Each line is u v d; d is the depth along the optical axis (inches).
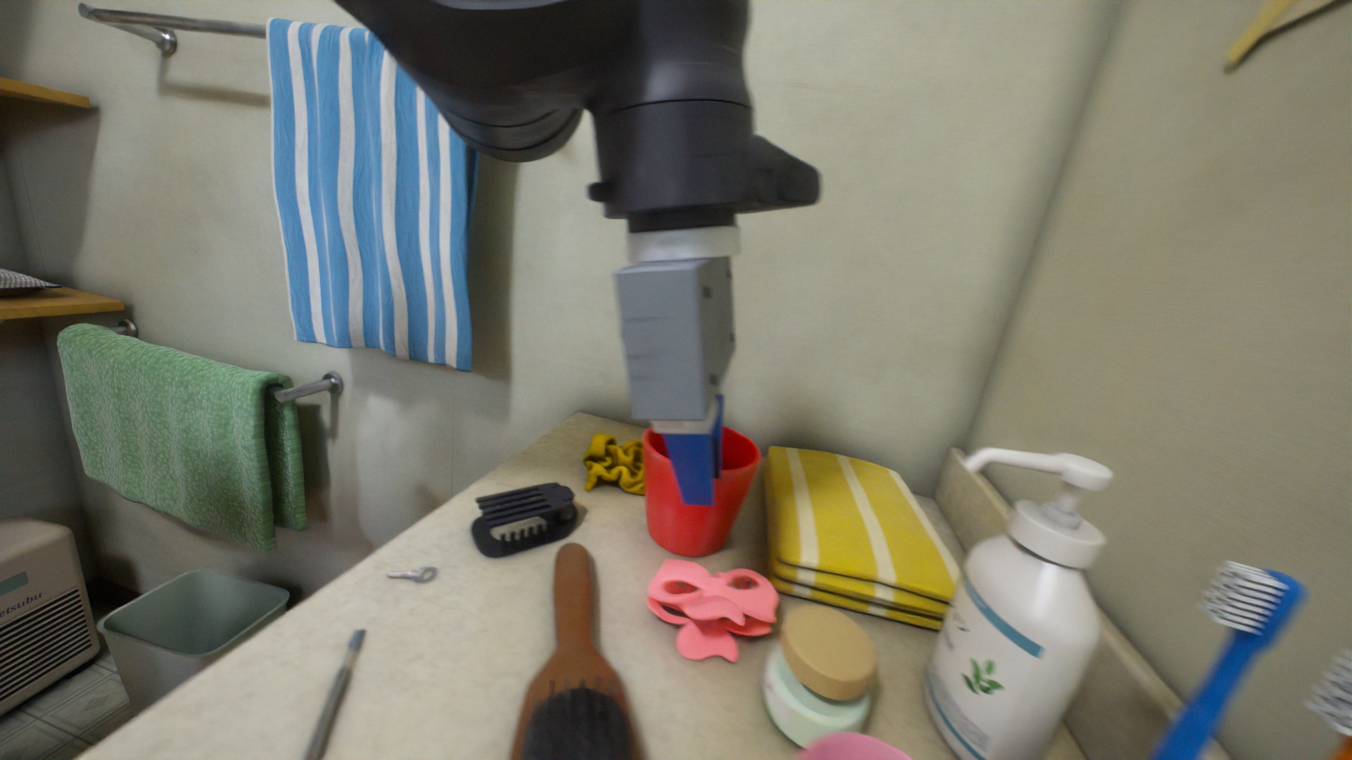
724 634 12.68
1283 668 8.19
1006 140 19.41
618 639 12.24
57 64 29.72
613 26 7.31
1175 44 14.13
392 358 29.17
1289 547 8.48
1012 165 19.57
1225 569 6.27
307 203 23.98
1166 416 11.65
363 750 8.89
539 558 14.67
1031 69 18.68
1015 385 19.09
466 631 11.73
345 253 23.61
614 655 11.76
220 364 28.42
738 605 12.31
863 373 22.92
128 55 28.34
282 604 33.63
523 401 27.73
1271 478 9.01
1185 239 12.22
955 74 19.28
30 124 31.43
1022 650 9.36
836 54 20.06
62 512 39.23
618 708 9.74
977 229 20.40
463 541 14.85
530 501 15.69
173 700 9.19
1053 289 17.83
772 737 10.40
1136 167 14.68
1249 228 10.54
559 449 21.88
